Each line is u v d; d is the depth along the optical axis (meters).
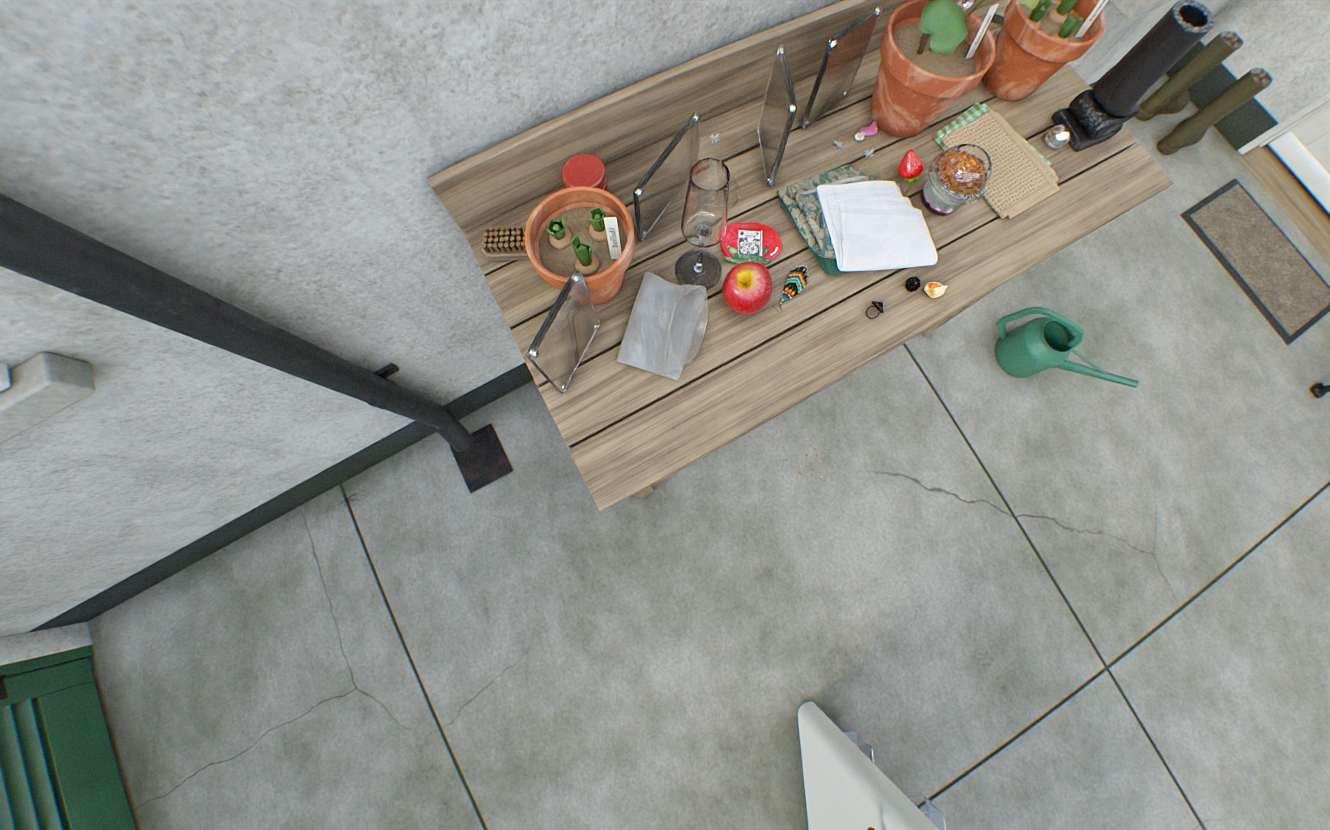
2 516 0.816
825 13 0.759
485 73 0.599
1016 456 1.573
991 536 1.514
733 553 1.506
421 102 0.589
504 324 1.210
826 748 1.157
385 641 1.441
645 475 0.718
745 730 1.389
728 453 1.576
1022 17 0.737
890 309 0.778
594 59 0.661
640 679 1.422
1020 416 1.604
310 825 1.319
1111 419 1.601
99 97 0.407
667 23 0.665
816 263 0.796
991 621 1.455
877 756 1.370
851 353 0.761
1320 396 1.604
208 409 0.883
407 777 1.354
